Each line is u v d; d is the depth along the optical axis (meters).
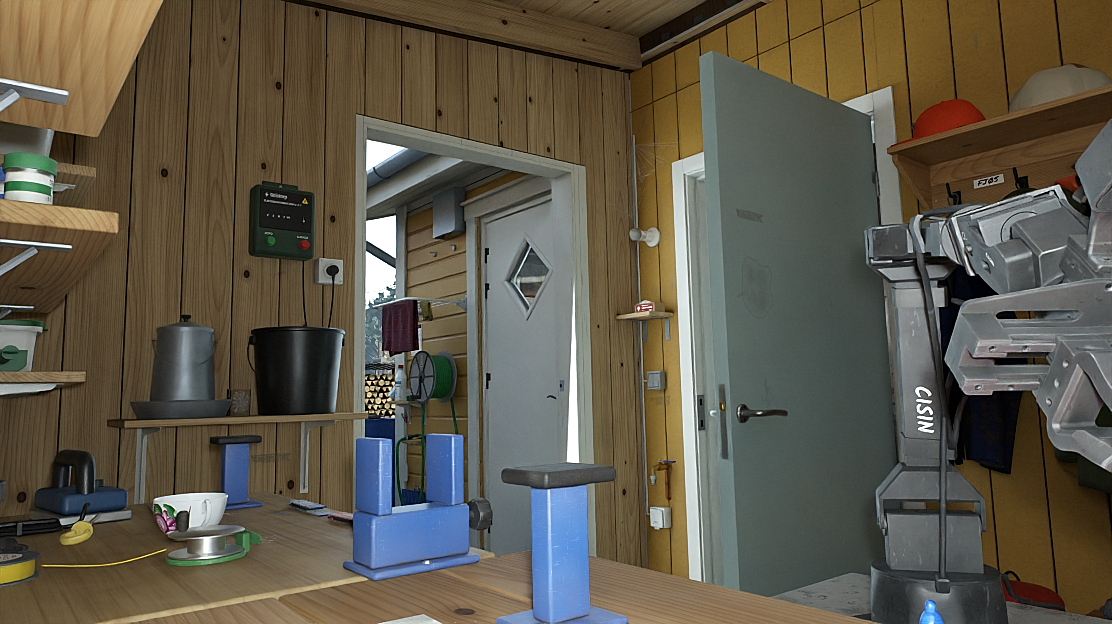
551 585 0.553
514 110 3.148
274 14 2.542
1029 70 2.222
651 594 0.652
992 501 2.241
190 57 2.362
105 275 2.147
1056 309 0.363
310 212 2.466
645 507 3.377
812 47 2.814
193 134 2.339
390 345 4.705
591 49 3.353
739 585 1.912
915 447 0.783
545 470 0.556
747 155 2.131
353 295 2.612
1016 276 0.405
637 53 3.542
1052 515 2.112
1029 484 2.162
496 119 3.084
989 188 2.274
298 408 2.188
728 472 1.958
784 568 2.035
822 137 2.393
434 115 2.898
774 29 2.956
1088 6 2.111
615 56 3.446
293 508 1.234
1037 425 2.154
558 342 3.341
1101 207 0.349
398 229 5.420
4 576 0.738
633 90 3.585
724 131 2.076
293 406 2.185
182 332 2.054
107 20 0.432
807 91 2.367
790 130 2.283
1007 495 2.206
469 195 4.694
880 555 2.343
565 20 3.273
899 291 0.789
